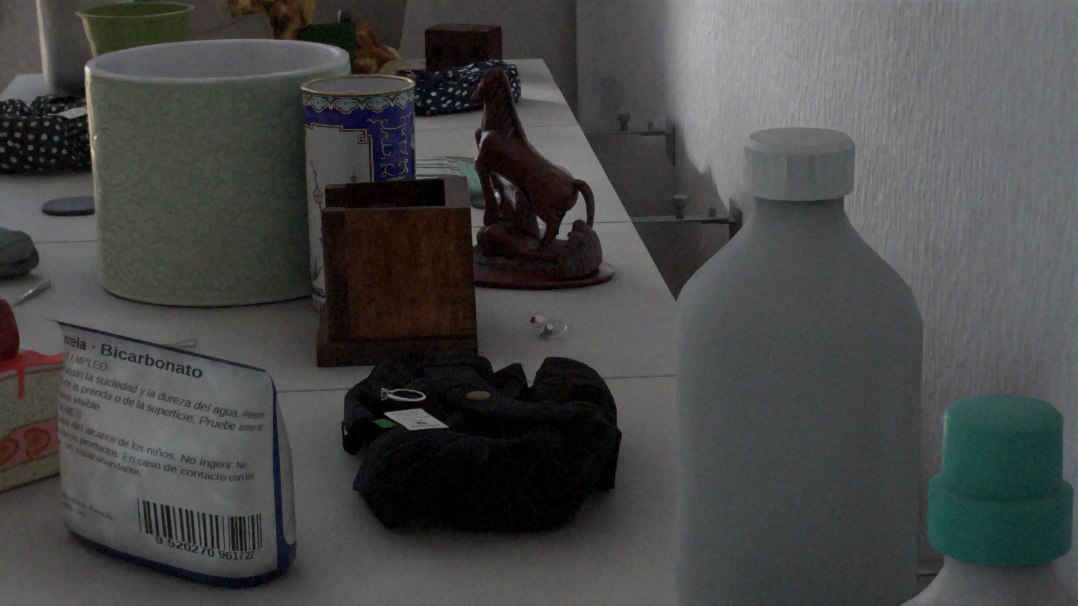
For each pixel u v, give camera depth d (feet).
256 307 5.282
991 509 2.245
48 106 6.914
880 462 2.762
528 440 3.880
